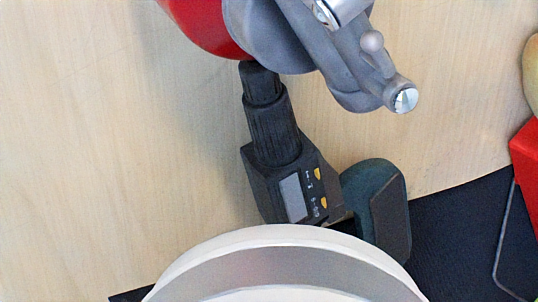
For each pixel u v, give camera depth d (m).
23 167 0.329
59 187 0.343
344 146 0.414
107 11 0.307
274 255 0.150
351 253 0.157
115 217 0.367
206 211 0.393
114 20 0.311
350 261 0.153
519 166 0.472
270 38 0.231
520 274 0.578
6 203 0.334
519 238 0.549
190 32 0.252
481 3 0.402
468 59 0.422
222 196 0.392
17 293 0.365
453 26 0.402
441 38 0.403
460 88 0.432
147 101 0.339
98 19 0.307
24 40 0.298
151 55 0.328
